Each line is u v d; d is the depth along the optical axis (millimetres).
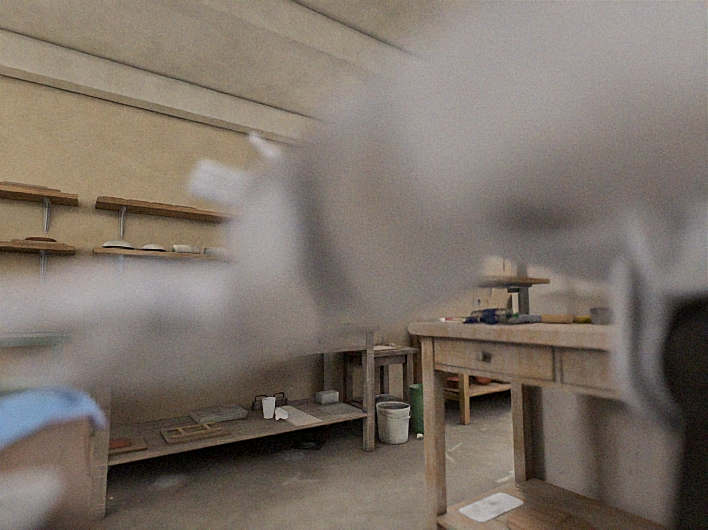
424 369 1638
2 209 2333
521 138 127
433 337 1616
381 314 191
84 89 2529
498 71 138
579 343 1110
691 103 128
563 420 1833
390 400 3378
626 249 410
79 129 2578
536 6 140
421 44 158
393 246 156
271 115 3176
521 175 129
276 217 196
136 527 1817
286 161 204
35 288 2386
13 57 2302
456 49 149
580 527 1442
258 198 208
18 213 2372
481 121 135
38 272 2400
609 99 118
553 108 125
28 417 580
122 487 2222
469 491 2155
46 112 2489
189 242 2893
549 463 1875
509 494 1724
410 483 2256
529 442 1904
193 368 235
